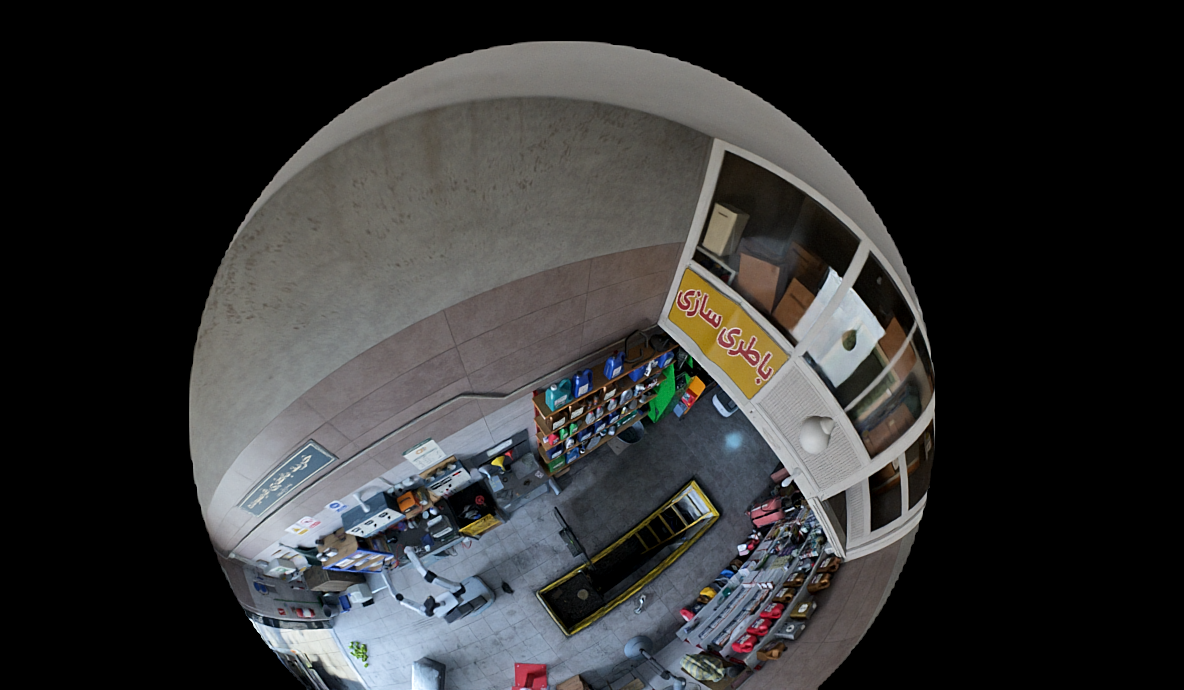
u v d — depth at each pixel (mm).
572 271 1639
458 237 1050
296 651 1415
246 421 781
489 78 218
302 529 1732
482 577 3391
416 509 2477
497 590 3312
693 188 1432
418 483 2538
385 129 401
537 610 3197
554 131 777
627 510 3972
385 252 882
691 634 2459
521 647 2885
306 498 1552
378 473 2006
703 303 2156
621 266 1834
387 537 2796
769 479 4205
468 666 2632
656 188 1329
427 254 1026
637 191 1300
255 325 586
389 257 914
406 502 2376
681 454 4443
